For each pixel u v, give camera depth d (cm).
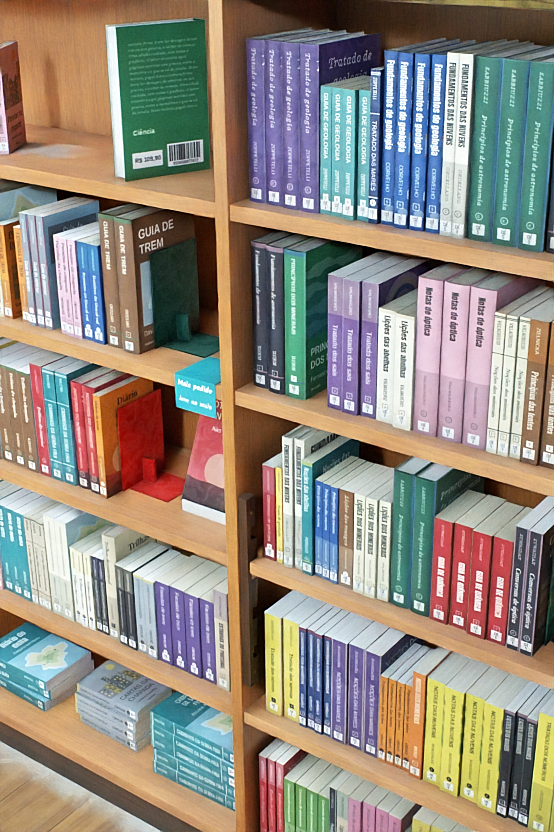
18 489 251.6
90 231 210.9
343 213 170.4
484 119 153.2
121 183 191.9
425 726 195.8
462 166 156.8
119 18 216.2
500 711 184.7
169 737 242.8
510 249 156.1
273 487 197.6
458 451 170.2
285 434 206.6
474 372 166.8
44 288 214.8
